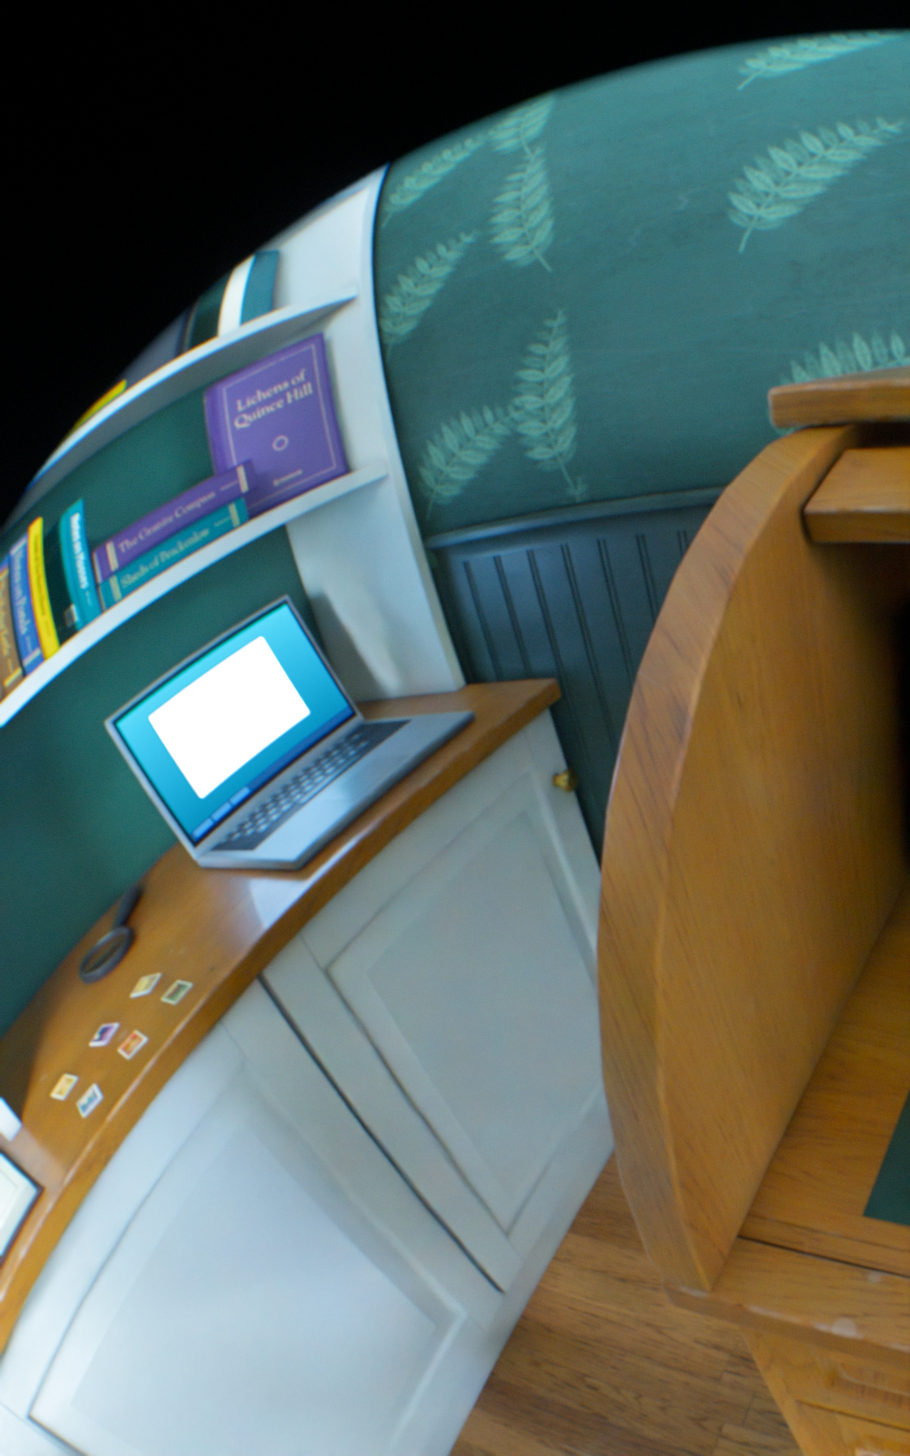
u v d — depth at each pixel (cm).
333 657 102.0
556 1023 122.7
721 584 33.3
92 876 73.5
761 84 35.4
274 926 68.6
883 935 66.1
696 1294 46.8
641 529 84.1
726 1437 115.9
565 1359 124.3
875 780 57.5
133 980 65.7
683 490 79.9
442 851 92.9
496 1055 110.3
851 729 51.0
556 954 119.3
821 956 54.1
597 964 35.8
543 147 41.0
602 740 109.8
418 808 84.0
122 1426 56.2
